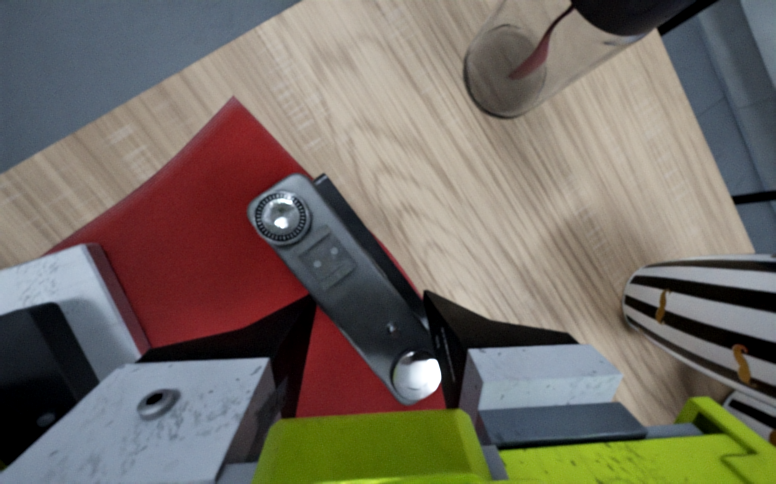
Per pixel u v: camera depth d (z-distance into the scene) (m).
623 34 0.115
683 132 0.232
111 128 0.168
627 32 0.114
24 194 0.164
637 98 0.223
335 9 0.183
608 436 0.064
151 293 0.176
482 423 0.066
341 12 0.184
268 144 0.181
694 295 0.176
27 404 0.145
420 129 0.198
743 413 0.239
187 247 0.177
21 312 0.142
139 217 0.172
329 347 0.196
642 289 0.213
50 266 0.155
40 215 0.166
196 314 0.181
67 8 0.762
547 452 0.060
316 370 0.195
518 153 0.211
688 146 0.234
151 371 0.066
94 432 0.052
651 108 0.226
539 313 0.223
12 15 0.744
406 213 0.200
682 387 0.252
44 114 0.771
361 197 0.194
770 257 0.162
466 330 0.088
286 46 0.180
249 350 0.077
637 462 0.059
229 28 0.827
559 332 0.086
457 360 0.084
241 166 0.179
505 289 0.217
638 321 0.216
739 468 0.057
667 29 0.432
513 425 0.065
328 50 0.184
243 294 0.185
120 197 0.171
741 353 0.152
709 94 1.110
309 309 0.117
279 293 0.188
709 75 1.104
